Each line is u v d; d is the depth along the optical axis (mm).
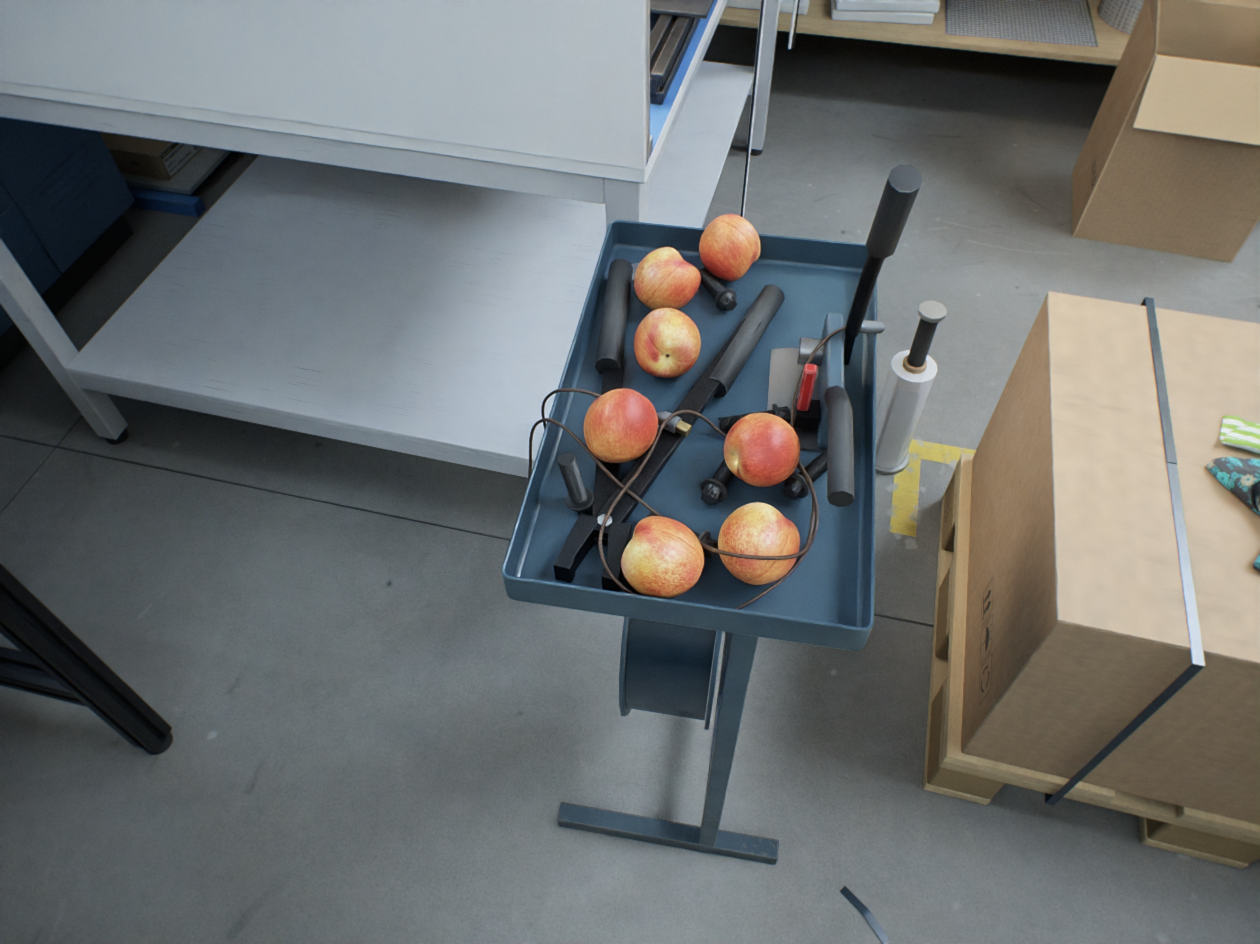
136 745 1455
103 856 1380
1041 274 2210
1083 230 2279
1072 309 1326
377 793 1436
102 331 1776
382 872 1361
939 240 2298
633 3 892
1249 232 2160
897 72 2827
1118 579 1038
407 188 2066
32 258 2004
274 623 1629
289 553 1724
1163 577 1038
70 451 1890
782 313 1002
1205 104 1936
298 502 1800
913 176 672
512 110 1020
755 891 1338
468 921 1317
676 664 1033
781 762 1459
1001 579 1284
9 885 1356
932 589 1658
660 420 856
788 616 764
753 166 2514
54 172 2021
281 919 1322
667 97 1136
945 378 1993
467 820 1408
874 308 953
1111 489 1118
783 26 2513
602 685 1547
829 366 865
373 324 1780
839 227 2337
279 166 2128
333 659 1583
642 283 963
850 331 876
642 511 834
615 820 1376
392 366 1706
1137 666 1035
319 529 1758
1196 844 1324
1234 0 2064
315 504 1796
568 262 1893
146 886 1353
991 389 1971
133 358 1727
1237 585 1031
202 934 1311
